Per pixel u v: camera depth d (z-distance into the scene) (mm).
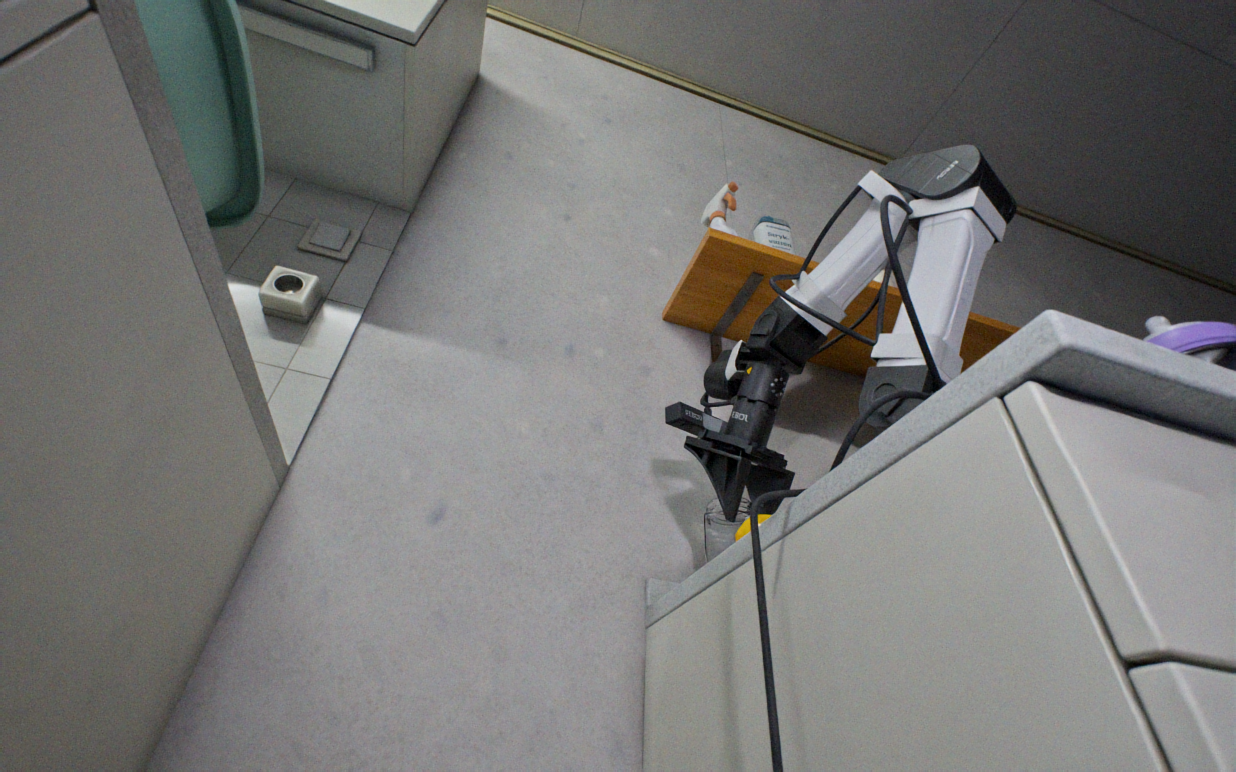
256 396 576
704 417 784
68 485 339
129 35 302
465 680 655
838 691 374
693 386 1040
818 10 1611
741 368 763
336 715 600
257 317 838
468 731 628
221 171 482
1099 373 290
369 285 937
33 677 349
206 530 537
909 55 1685
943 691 299
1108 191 1977
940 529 325
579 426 911
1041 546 267
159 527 452
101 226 315
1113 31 1597
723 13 1636
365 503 737
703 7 1627
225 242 898
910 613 332
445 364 901
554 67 1598
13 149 253
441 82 1057
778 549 484
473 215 1129
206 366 464
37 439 307
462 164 1213
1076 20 1583
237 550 625
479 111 1352
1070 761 234
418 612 682
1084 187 1973
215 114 445
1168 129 1796
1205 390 295
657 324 1108
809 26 1645
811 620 418
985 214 571
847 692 366
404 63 854
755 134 1746
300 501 714
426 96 971
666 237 1287
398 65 856
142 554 437
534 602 730
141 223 347
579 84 1585
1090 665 235
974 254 567
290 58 860
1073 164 1910
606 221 1252
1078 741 233
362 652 640
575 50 1702
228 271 869
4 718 333
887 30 1638
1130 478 271
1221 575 249
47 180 274
